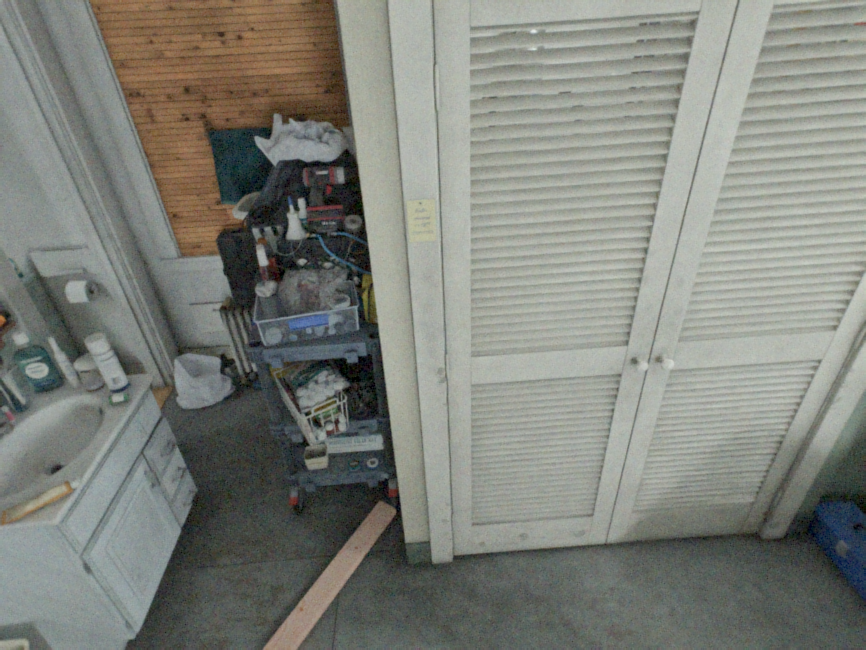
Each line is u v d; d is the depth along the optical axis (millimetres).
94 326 2968
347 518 2261
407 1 998
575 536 2048
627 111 1164
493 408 1645
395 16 1010
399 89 1083
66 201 2563
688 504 1980
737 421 1749
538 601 1915
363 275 1958
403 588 1982
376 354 1855
